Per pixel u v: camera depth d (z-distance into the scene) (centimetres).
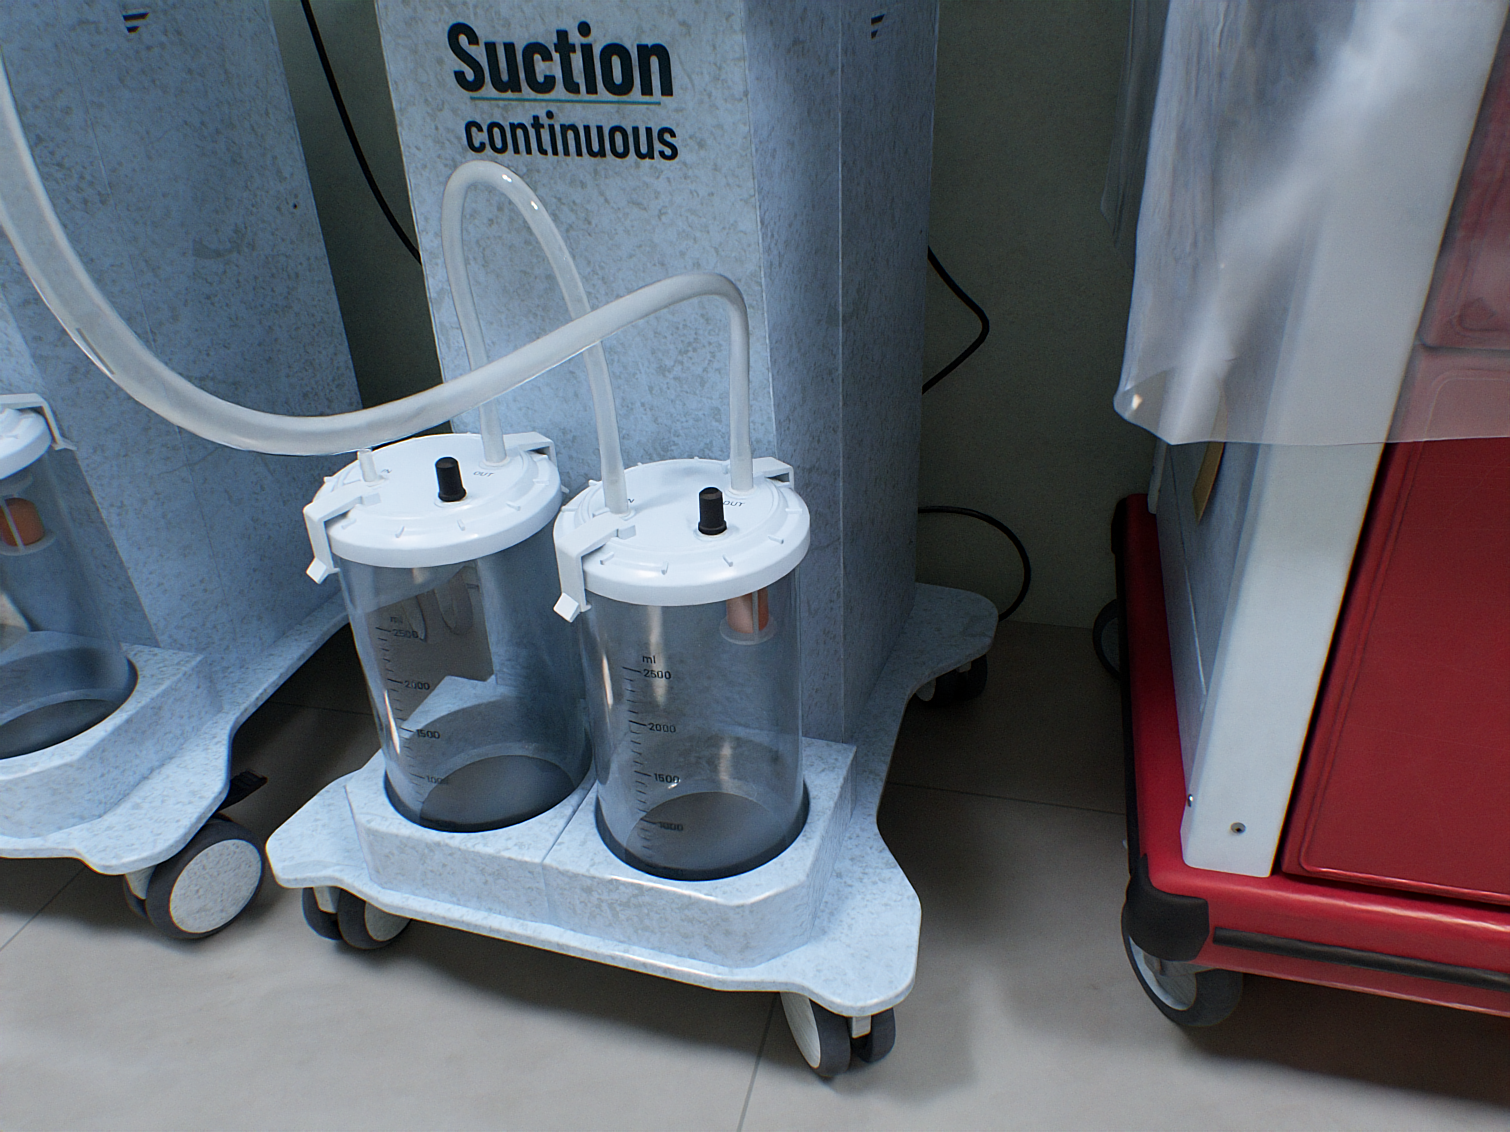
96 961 91.1
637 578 61.5
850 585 86.4
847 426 80.5
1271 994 85.0
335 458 111.3
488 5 62.8
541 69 63.7
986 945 89.4
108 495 90.5
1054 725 112.1
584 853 74.5
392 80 66.7
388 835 77.2
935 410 117.6
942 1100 78.4
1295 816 65.8
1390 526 55.9
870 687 97.0
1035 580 124.8
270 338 101.3
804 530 65.7
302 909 94.9
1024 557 122.1
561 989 87.1
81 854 84.7
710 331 69.1
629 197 66.1
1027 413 115.6
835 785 79.4
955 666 102.2
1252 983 85.9
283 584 107.1
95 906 96.0
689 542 62.8
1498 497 54.2
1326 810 64.9
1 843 85.7
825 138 70.1
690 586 61.2
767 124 63.5
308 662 125.2
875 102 75.2
